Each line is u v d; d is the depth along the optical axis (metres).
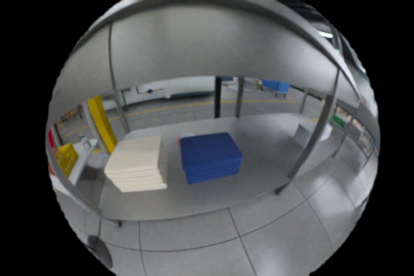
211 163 0.510
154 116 1.759
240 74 0.170
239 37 0.131
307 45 0.146
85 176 0.692
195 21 0.103
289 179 0.576
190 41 0.122
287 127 1.083
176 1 0.072
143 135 0.929
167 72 0.140
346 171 0.747
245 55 0.151
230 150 0.578
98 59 0.085
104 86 0.115
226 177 0.613
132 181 0.451
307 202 0.615
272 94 3.257
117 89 0.127
